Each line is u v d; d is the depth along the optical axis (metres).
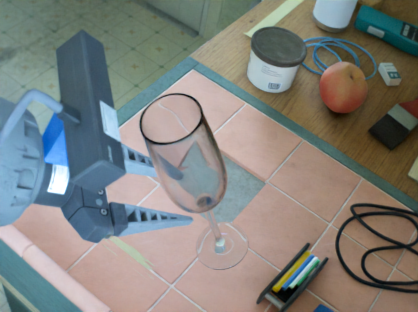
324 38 1.070
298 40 0.945
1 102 0.412
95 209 0.454
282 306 0.682
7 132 0.348
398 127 0.933
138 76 2.234
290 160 0.869
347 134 0.922
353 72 0.913
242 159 0.856
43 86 2.130
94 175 0.371
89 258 0.716
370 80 1.019
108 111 0.399
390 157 0.904
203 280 0.720
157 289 0.703
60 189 0.445
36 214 0.744
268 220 0.793
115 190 0.788
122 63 2.269
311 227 0.796
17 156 0.398
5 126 0.347
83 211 0.449
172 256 0.736
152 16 2.488
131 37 2.378
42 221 0.739
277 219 0.796
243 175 0.847
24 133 0.414
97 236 0.457
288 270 0.717
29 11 2.401
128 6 2.511
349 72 0.906
